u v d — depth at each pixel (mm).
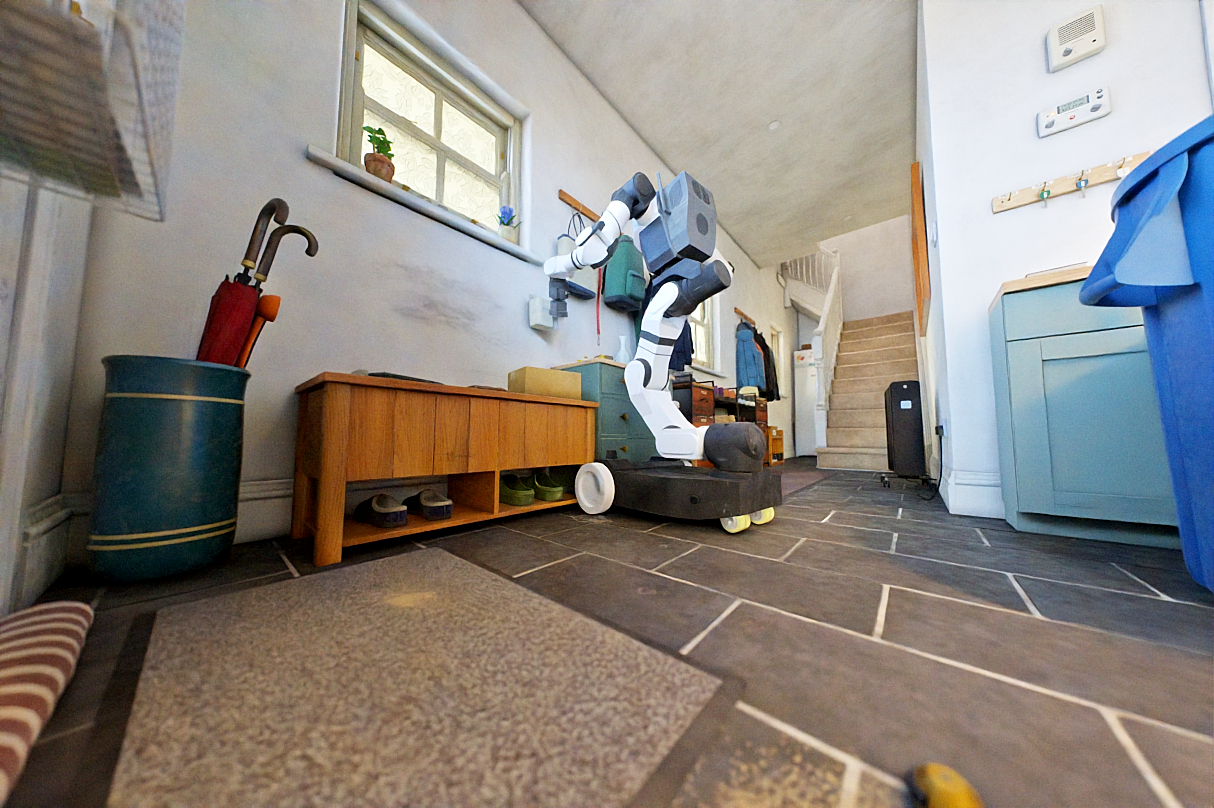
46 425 693
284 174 1108
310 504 1065
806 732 361
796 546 983
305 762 319
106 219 855
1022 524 1145
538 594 663
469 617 576
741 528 1089
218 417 812
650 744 338
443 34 1524
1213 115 588
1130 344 992
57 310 697
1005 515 1296
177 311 933
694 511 1117
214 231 989
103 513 703
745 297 4267
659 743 339
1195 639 529
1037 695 413
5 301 520
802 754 336
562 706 386
